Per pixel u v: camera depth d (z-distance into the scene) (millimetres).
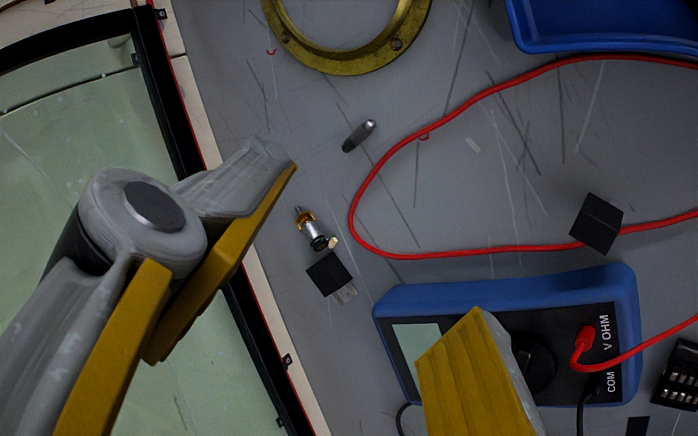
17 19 256
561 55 217
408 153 296
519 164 256
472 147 269
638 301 230
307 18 298
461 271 307
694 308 212
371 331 379
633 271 235
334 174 338
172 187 80
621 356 190
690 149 188
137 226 51
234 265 63
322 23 293
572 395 248
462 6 237
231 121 379
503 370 101
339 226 355
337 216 352
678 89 180
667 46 157
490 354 108
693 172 191
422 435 395
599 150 224
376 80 289
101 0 314
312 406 458
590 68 210
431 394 116
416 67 269
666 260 219
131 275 51
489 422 93
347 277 364
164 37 360
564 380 248
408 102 282
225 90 369
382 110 295
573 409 292
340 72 297
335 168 335
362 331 385
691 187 195
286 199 376
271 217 395
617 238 235
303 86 323
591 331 224
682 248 209
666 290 223
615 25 187
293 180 364
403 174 305
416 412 387
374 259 347
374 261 348
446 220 299
